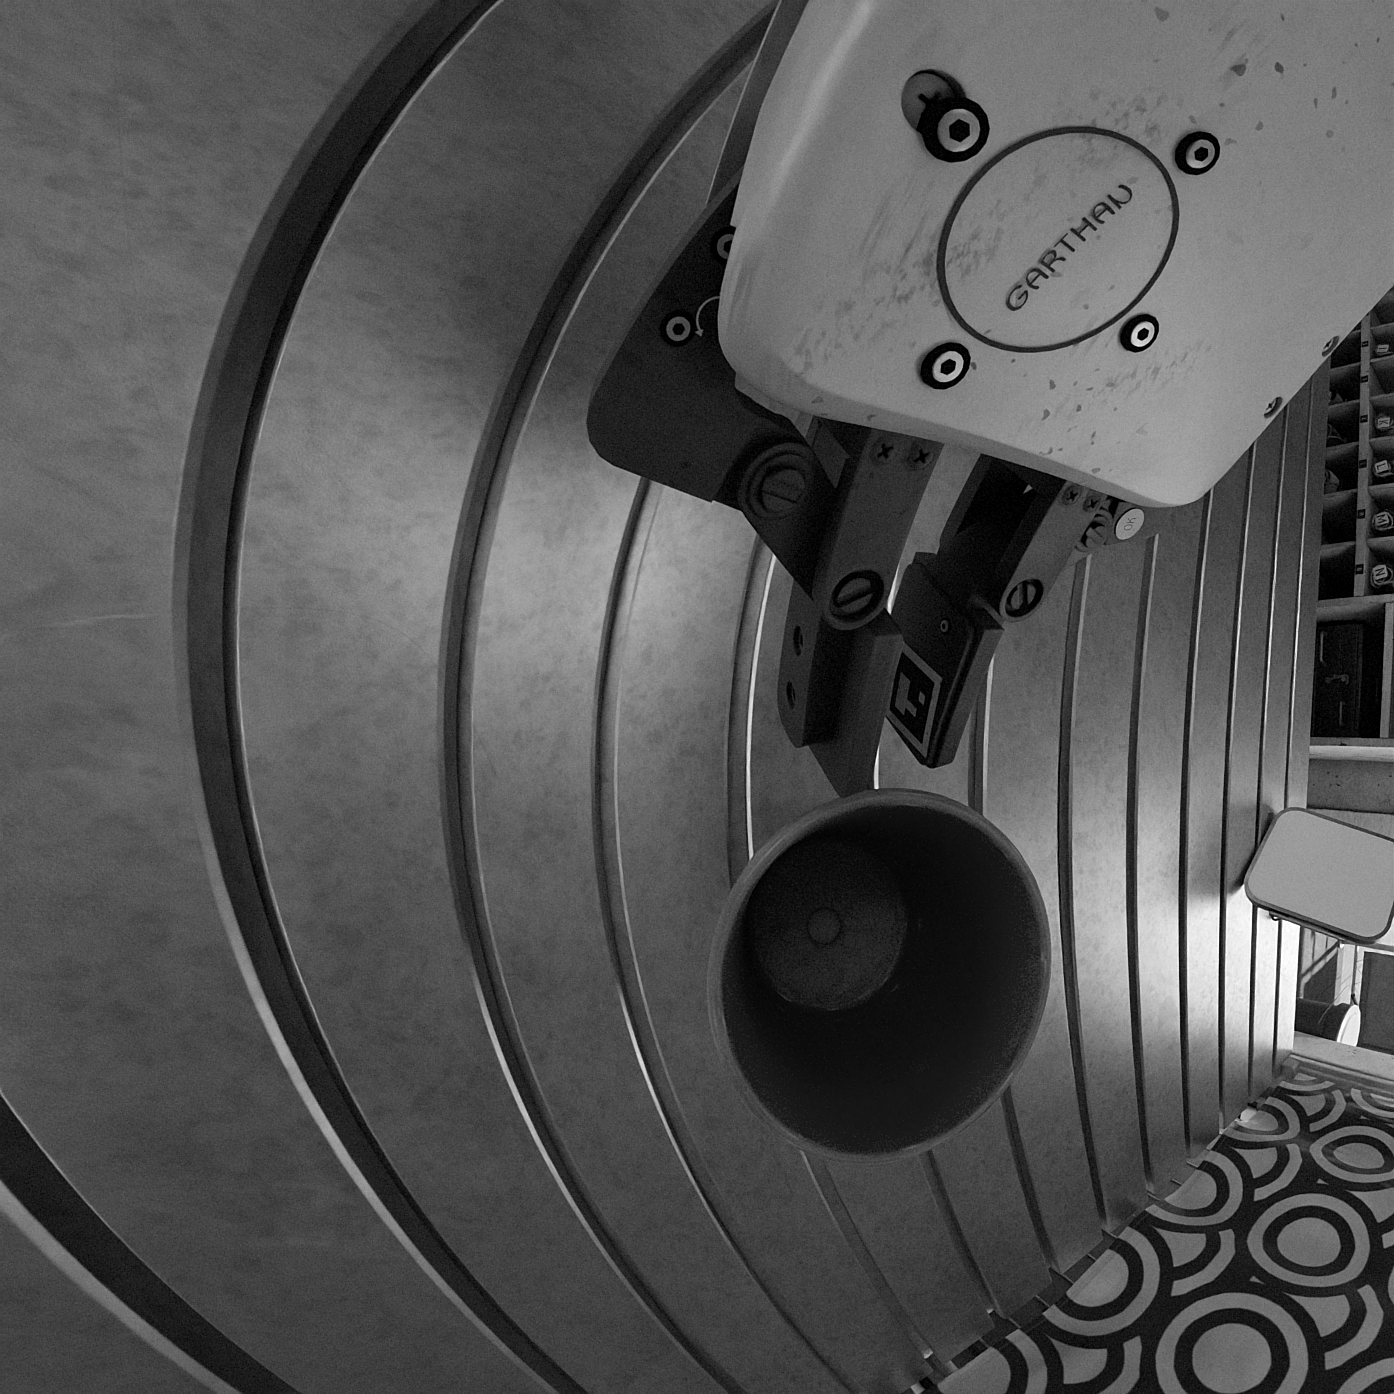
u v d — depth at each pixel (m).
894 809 0.107
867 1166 0.154
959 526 0.073
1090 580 0.247
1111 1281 0.279
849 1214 0.141
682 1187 0.070
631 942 0.069
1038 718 0.235
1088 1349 0.222
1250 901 0.442
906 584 0.076
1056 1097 0.267
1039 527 0.070
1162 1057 0.364
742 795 0.116
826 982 0.141
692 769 0.090
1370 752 1.020
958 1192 0.199
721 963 0.062
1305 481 0.461
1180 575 0.316
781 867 0.123
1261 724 0.455
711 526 0.071
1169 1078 0.374
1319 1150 0.453
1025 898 0.146
